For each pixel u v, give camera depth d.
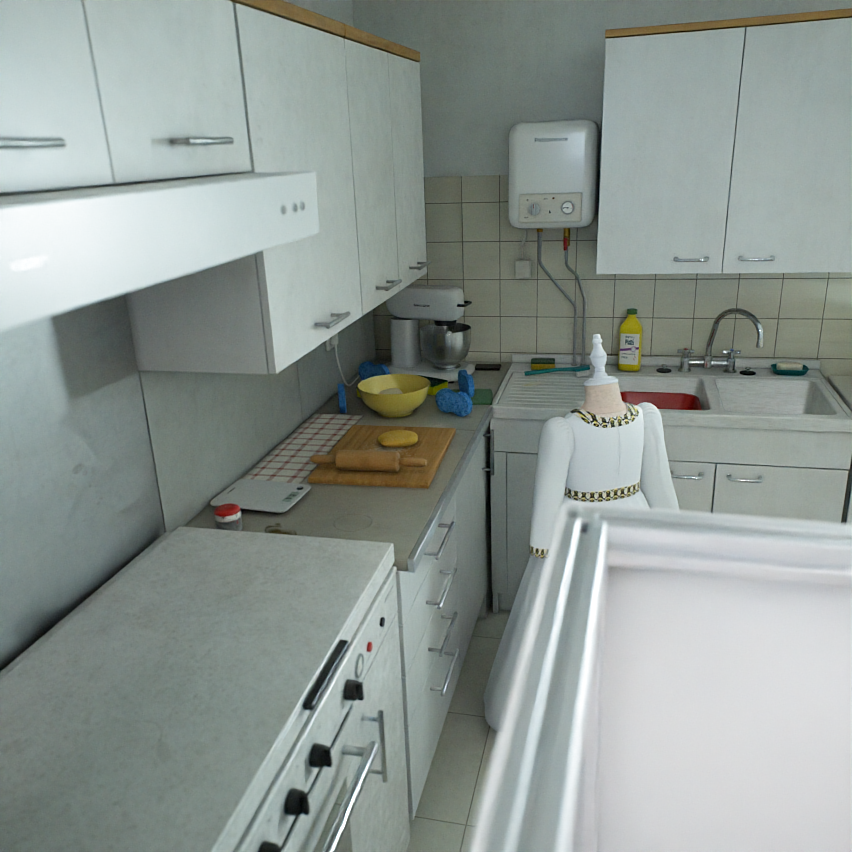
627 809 0.899
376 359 3.474
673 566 0.744
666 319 3.148
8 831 1.064
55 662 1.405
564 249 2.978
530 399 2.875
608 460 2.213
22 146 0.924
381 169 2.370
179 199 1.080
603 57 2.896
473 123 3.073
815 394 2.911
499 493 2.931
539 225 2.890
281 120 1.687
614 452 2.211
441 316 3.059
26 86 0.986
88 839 1.045
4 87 0.953
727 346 3.128
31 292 0.822
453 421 2.668
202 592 1.603
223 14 1.438
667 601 0.801
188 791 1.112
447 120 3.091
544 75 2.960
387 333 3.439
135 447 1.791
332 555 1.725
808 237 2.619
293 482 2.230
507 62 2.975
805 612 0.767
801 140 2.533
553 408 2.757
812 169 2.552
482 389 2.991
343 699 1.483
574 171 2.791
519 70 2.974
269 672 1.351
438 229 3.239
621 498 2.270
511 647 2.411
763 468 2.672
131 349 1.761
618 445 2.210
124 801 1.101
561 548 0.710
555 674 0.559
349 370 3.156
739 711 0.821
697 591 0.789
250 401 2.327
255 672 1.352
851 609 0.754
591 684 0.810
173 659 1.397
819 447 2.609
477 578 2.849
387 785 1.813
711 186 2.634
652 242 2.733
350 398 2.954
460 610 2.556
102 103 1.124
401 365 3.200
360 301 2.236
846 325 3.005
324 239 1.951
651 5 2.809
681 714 0.840
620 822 0.907
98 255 0.922
